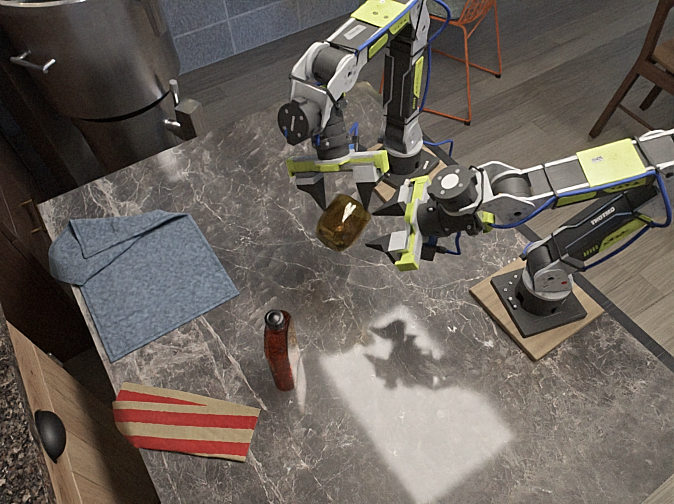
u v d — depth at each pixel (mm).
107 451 1163
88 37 1306
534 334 1029
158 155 1368
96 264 1147
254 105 2562
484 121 2466
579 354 1026
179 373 1018
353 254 1174
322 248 1185
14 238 1350
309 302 1104
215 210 1256
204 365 1026
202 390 997
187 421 961
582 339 1044
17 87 1622
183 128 1614
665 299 1896
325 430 949
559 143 2371
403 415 963
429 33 2888
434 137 2408
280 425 956
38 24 1260
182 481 904
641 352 1026
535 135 2407
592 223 876
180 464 920
